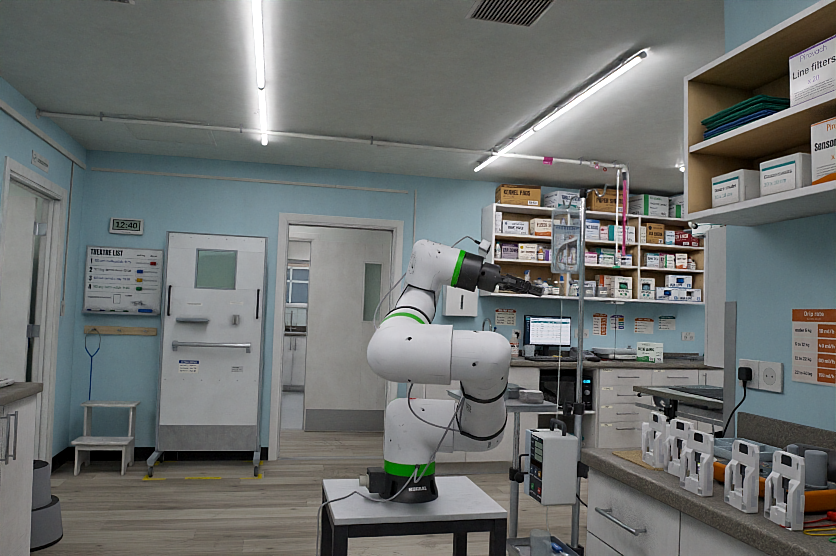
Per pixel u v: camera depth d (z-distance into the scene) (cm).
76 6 255.5
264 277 495.2
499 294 538.2
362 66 313.8
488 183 574.6
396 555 324.3
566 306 586.1
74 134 455.6
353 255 664.4
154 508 382.2
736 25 197.2
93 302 494.9
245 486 439.9
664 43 273.2
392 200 554.0
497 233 540.4
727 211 164.9
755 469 118.5
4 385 248.8
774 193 154.6
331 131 430.8
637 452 170.7
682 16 247.7
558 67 305.7
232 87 349.4
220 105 381.5
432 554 327.4
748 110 162.4
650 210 575.4
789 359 171.2
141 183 508.3
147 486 428.1
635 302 602.3
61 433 469.8
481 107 370.0
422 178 561.0
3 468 236.2
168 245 480.9
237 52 300.6
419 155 488.5
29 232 435.3
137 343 502.1
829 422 157.0
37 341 439.4
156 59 311.3
